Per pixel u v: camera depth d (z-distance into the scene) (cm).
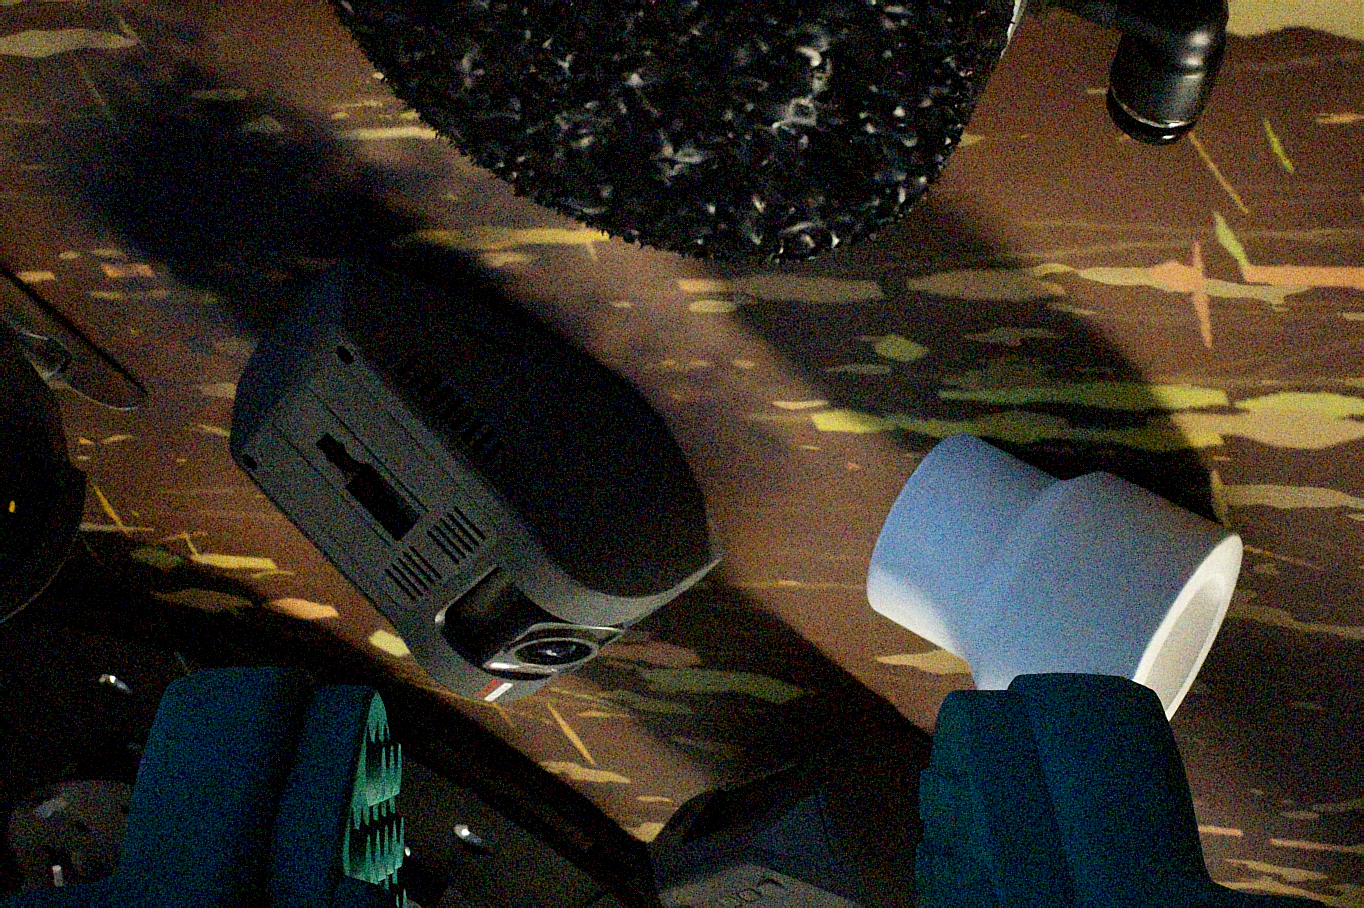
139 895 11.9
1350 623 48.8
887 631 54.8
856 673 56.4
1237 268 43.6
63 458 57.9
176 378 58.7
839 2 33.2
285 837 12.5
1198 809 55.0
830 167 35.5
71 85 52.6
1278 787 53.3
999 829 12.7
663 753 61.8
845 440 51.0
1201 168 42.4
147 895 11.8
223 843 12.4
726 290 49.2
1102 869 12.2
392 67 37.5
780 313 49.1
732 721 59.6
